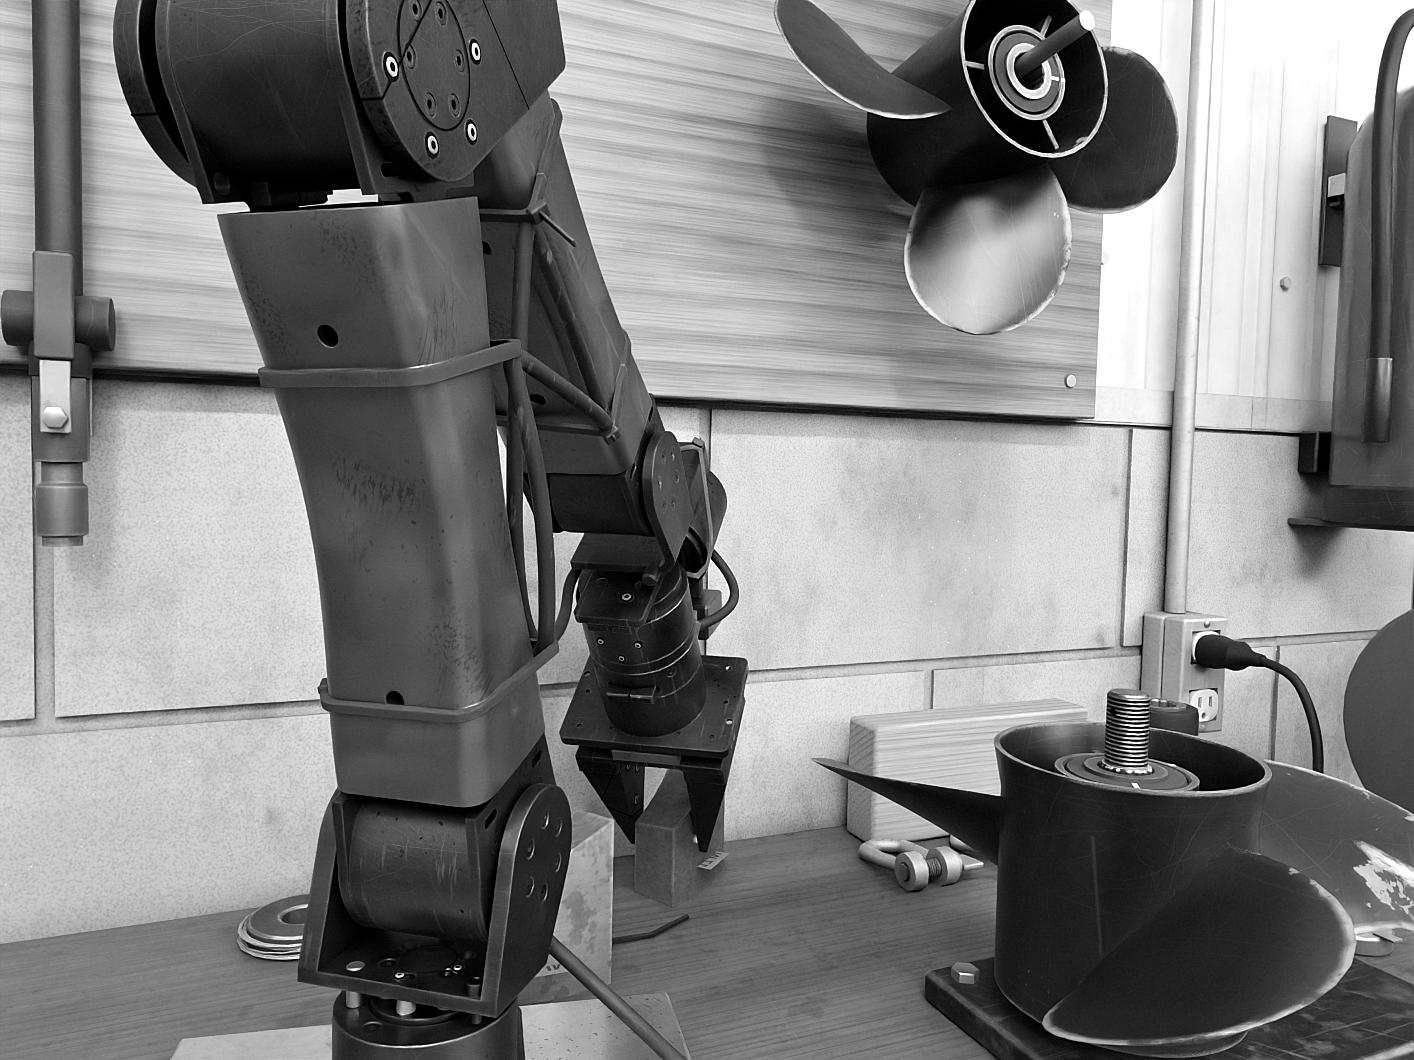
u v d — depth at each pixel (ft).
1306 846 1.679
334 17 0.828
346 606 1.098
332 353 0.980
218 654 2.025
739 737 2.501
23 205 1.799
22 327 1.732
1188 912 1.349
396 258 0.921
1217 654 2.825
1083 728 1.761
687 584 1.817
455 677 1.078
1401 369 2.832
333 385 0.984
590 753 2.004
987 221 2.284
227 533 2.019
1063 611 2.895
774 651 2.529
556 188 1.235
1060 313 2.742
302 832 2.108
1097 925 1.429
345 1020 1.147
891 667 2.685
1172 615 2.962
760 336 2.388
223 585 2.021
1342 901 1.595
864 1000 1.722
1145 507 2.994
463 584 1.060
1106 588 2.955
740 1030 1.622
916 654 2.701
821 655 2.584
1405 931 2.040
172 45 0.873
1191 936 1.294
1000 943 1.590
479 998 1.115
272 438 2.042
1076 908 1.446
